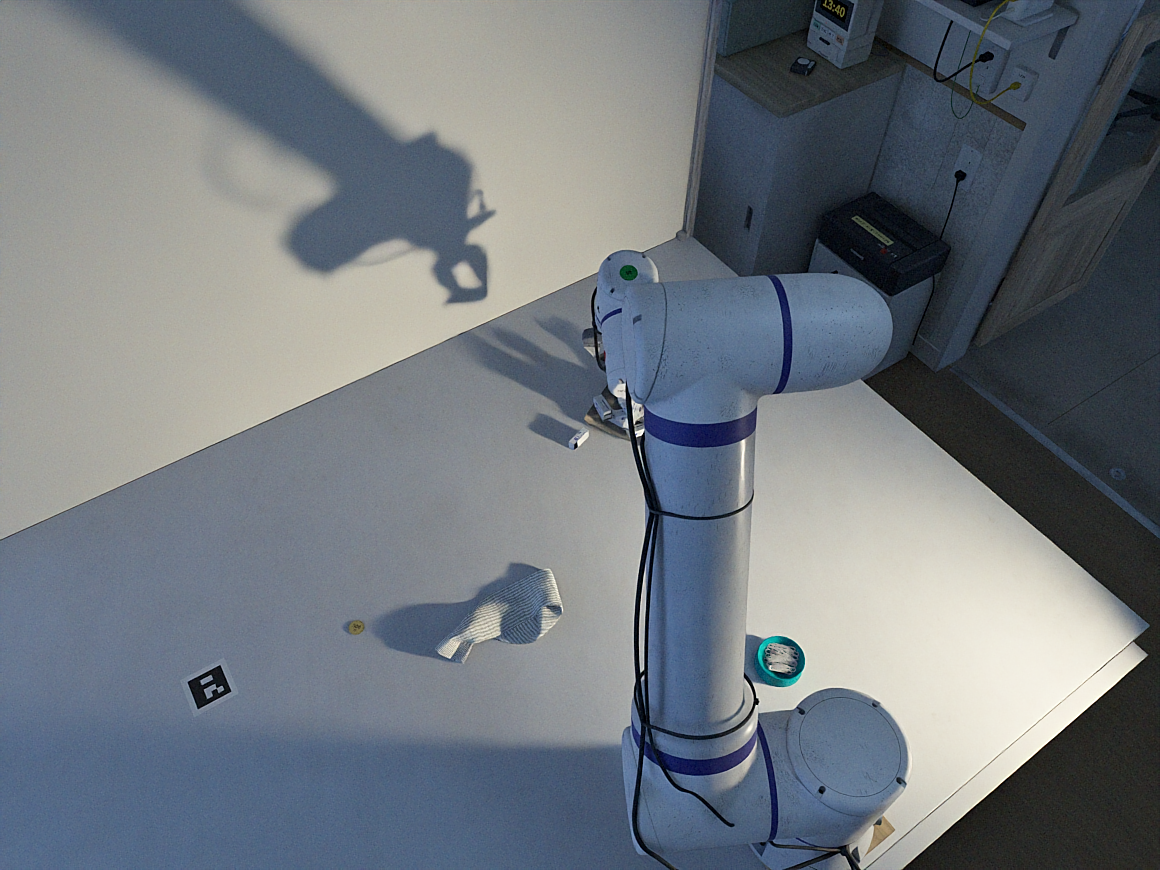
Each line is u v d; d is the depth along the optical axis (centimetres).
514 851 129.9
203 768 137.0
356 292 171.8
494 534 164.1
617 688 145.6
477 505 168.1
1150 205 343.1
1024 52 215.2
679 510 91.2
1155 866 194.6
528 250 191.5
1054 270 276.4
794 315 83.3
